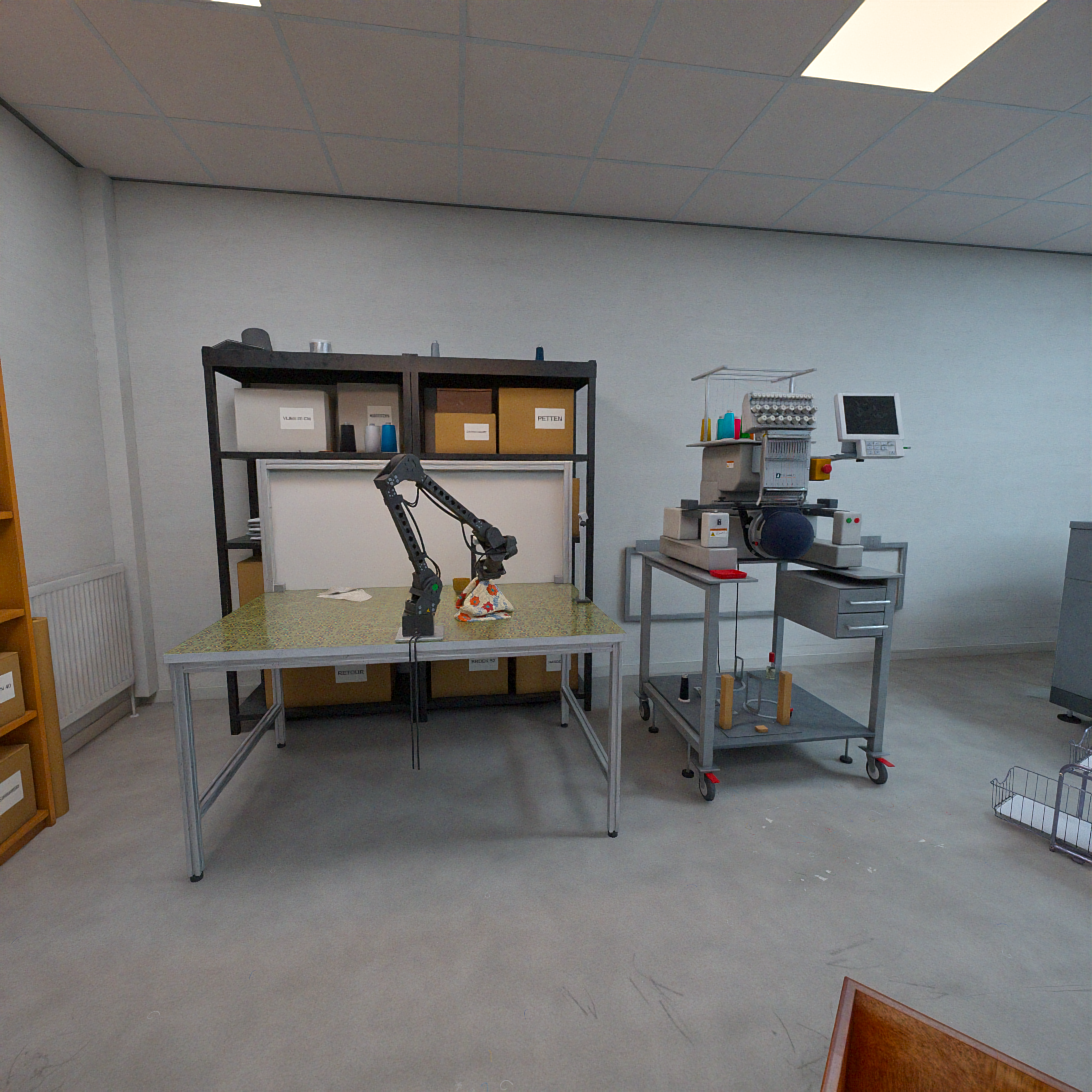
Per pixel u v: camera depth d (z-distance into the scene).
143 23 1.744
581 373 2.655
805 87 2.027
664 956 1.409
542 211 2.978
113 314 2.654
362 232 2.870
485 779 2.234
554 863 1.748
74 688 2.345
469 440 2.696
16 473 2.173
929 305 3.431
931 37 1.798
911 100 2.096
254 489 2.894
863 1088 0.890
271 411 2.573
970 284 3.457
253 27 1.759
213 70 1.946
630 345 3.167
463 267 2.971
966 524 3.674
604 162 2.511
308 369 2.701
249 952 1.419
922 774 2.275
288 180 2.667
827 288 3.311
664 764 2.352
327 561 2.462
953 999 1.294
